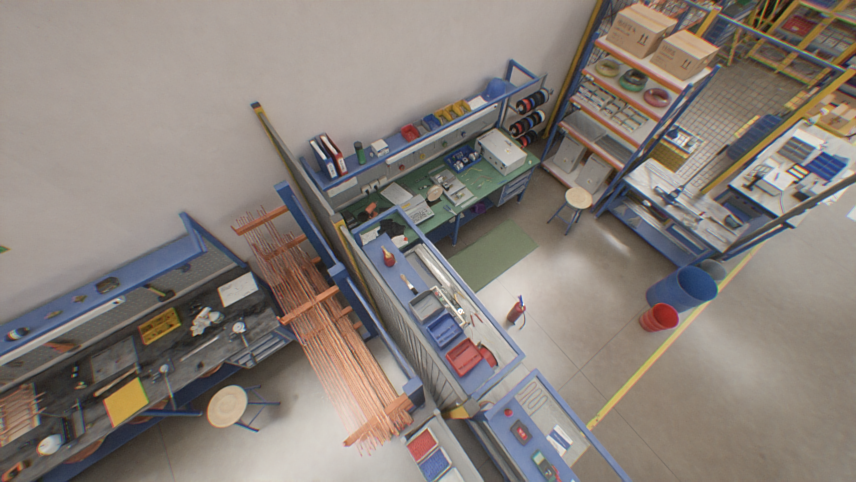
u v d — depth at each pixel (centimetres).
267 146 231.3
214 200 236.3
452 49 271.8
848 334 359.5
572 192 382.9
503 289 378.2
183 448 295.1
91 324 241.9
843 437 309.6
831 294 383.0
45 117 151.6
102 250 212.5
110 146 174.8
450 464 171.4
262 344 284.9
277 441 299.0
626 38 299.1
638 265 397.4
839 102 530.5
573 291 378.6
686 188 356.9
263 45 184.7
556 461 174.9
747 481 290.8
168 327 266.9
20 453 224.1
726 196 454.4
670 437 306.6
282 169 253.3
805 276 394.2
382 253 236.4
